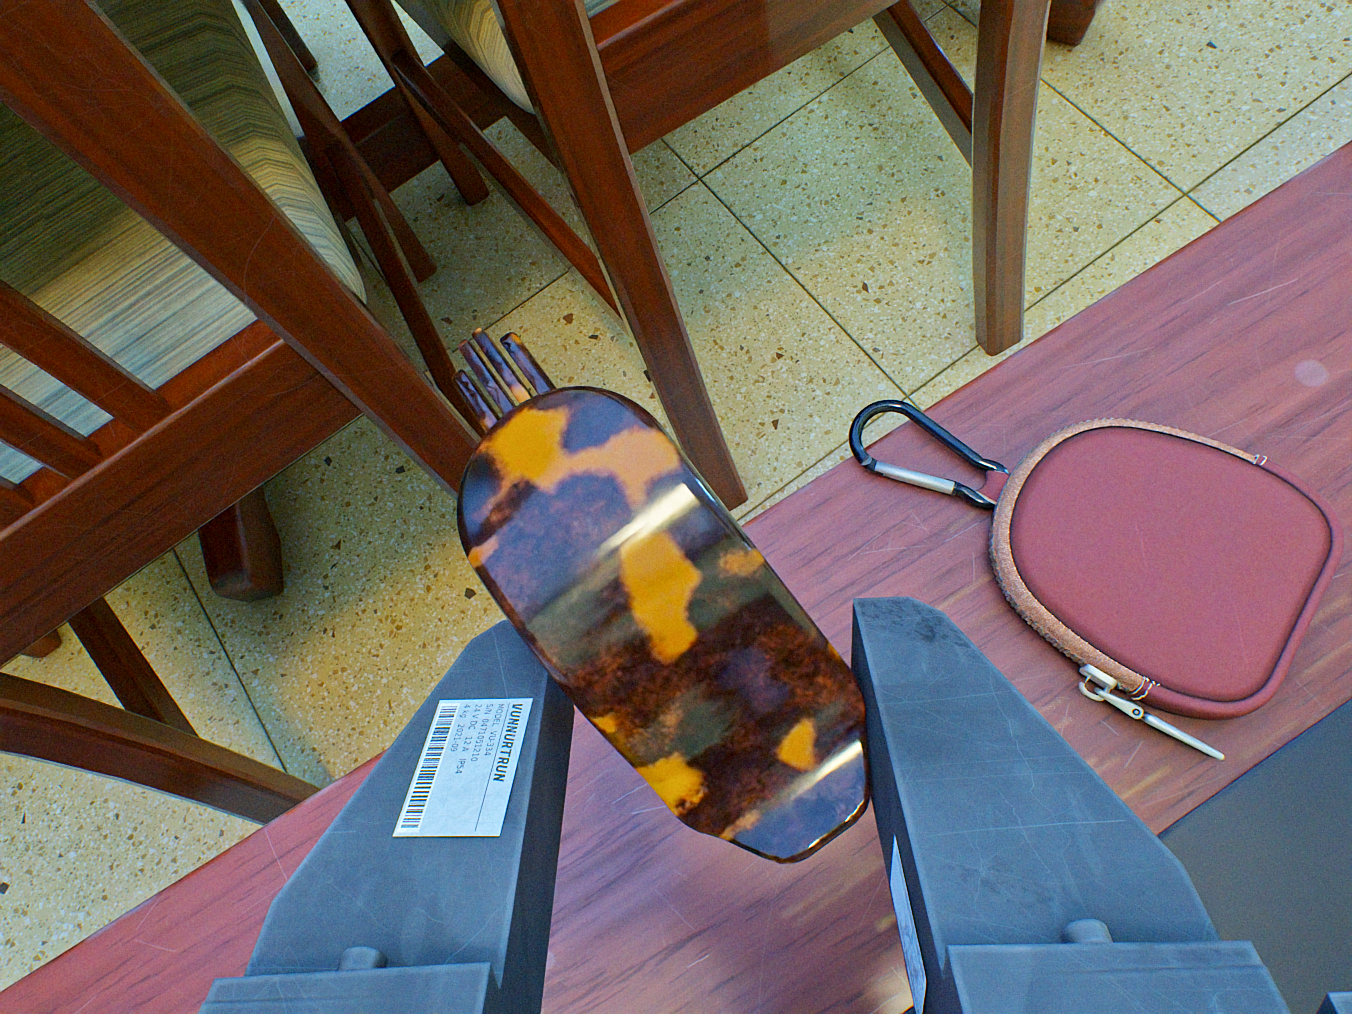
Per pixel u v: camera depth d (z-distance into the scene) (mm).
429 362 761
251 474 514
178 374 459
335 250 505
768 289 980
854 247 978
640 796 317
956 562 324
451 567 939
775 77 1068
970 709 153
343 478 994
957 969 112
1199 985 108
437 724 160
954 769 143
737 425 935
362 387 504
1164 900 124
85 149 309
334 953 128
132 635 975
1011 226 784
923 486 330
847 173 1009
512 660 172
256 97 546
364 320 468
